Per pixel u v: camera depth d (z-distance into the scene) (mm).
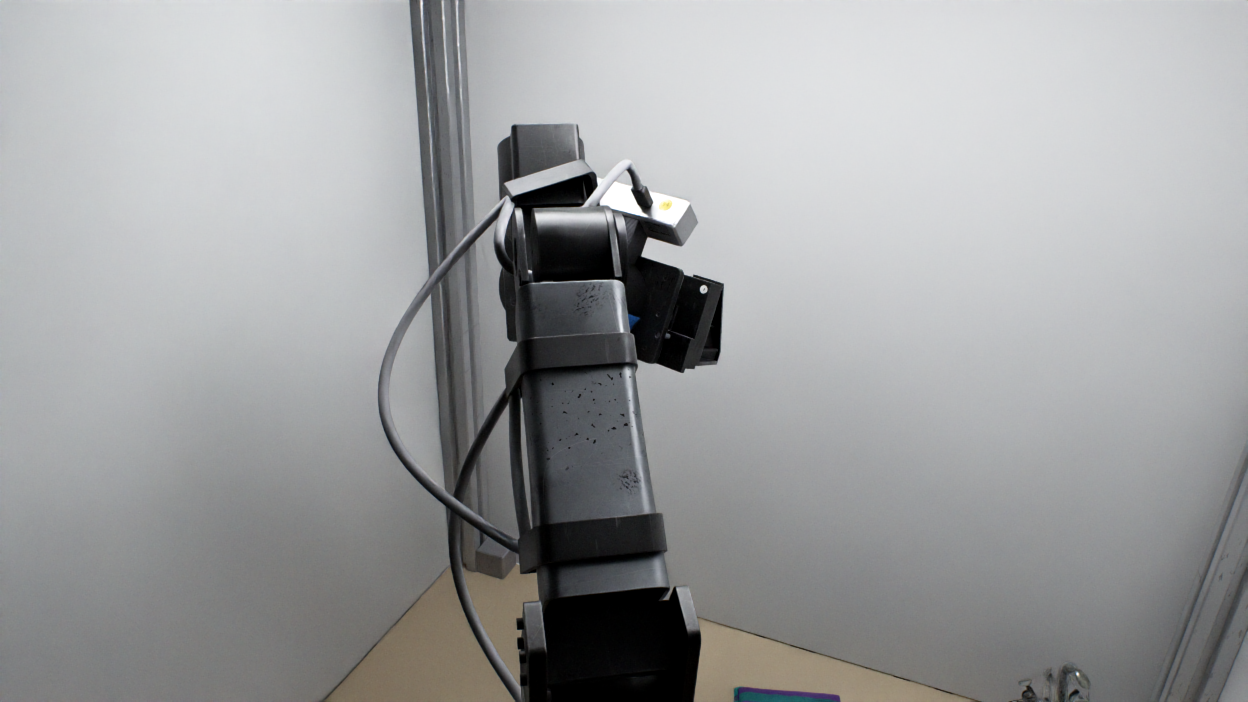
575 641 403
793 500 963
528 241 556
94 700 670
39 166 557
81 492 627
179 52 637
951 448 869
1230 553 764
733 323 909
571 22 854
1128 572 847
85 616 649
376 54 839
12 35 527
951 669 967
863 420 894
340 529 922
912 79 755
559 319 465
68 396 604
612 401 452
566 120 895
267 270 757
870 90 772
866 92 774
